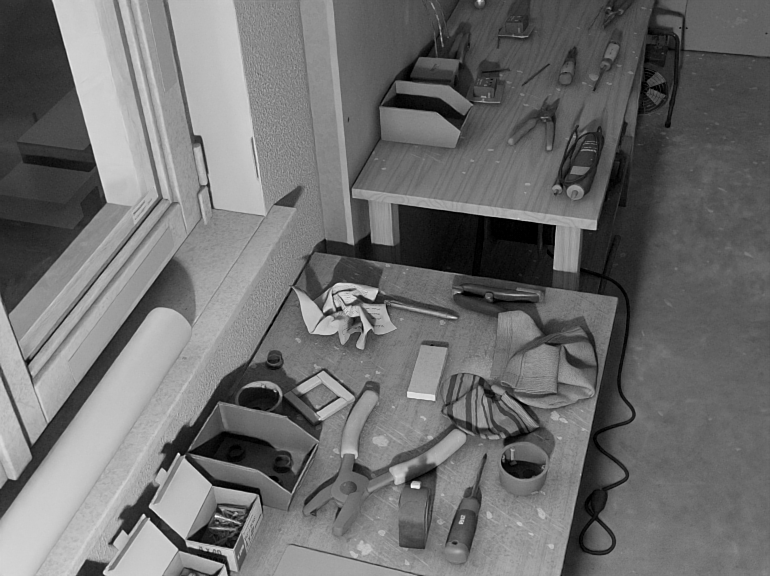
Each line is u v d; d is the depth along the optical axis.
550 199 1.868
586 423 1.585
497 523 1.450
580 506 2.410
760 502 2.394
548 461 1.479
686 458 2.504
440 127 1.993
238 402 1.604
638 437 2.562
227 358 1.670
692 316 2.892
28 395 1.298
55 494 1.215
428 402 1.635
